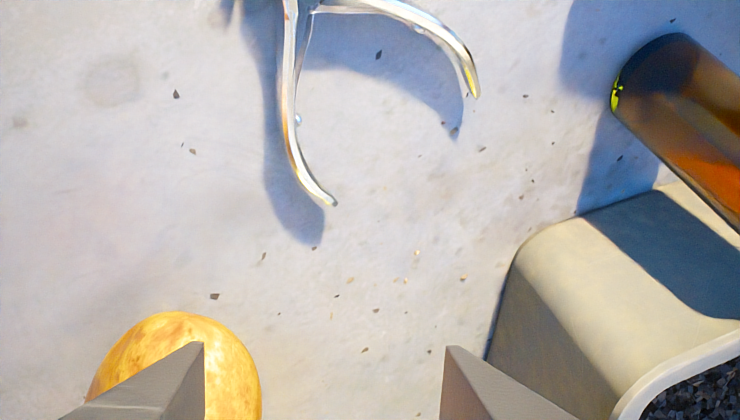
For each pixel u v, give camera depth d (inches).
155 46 11.02
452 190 14.92
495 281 16.90
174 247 12.96
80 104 11.01
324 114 12.80
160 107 11.54
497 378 4.88
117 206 12.12
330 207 13.89
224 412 11.58
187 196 12.54
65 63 10.62
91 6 10.37
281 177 13.11
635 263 15.78
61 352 13.15
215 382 11.54
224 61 11.57
